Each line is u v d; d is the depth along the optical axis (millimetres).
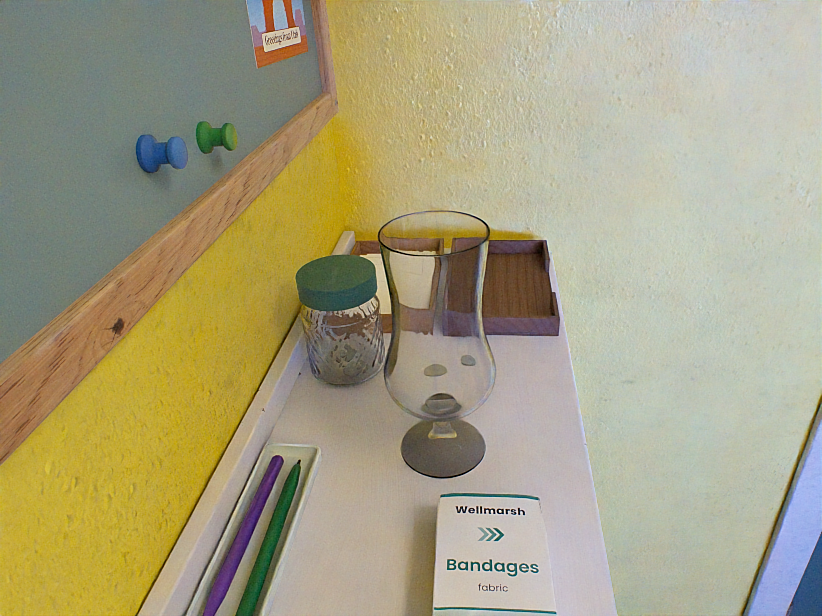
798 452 927
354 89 732
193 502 415
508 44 685
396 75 718
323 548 410
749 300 808
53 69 263
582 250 802
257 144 489
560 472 455
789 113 685
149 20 335
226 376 464
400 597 375
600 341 870
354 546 410
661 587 1128
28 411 237
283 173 585
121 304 296
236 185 427
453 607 341
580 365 896
